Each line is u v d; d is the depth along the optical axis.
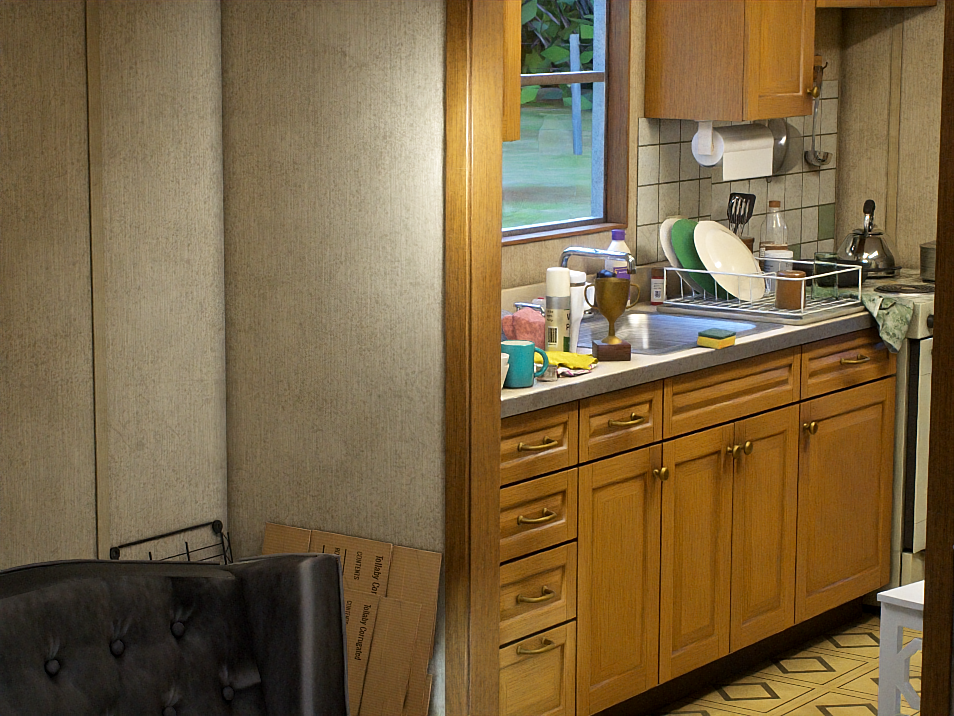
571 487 5.295
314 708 3.387
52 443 4.828
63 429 4.850
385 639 4.971
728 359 5.773
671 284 6.684
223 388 5.235
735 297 6.428
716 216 6.902
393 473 4.984
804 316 6.264
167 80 4.997
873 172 7.430
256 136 5.093
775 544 6.107
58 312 4.806
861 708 5.884
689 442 5.699
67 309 4.826
